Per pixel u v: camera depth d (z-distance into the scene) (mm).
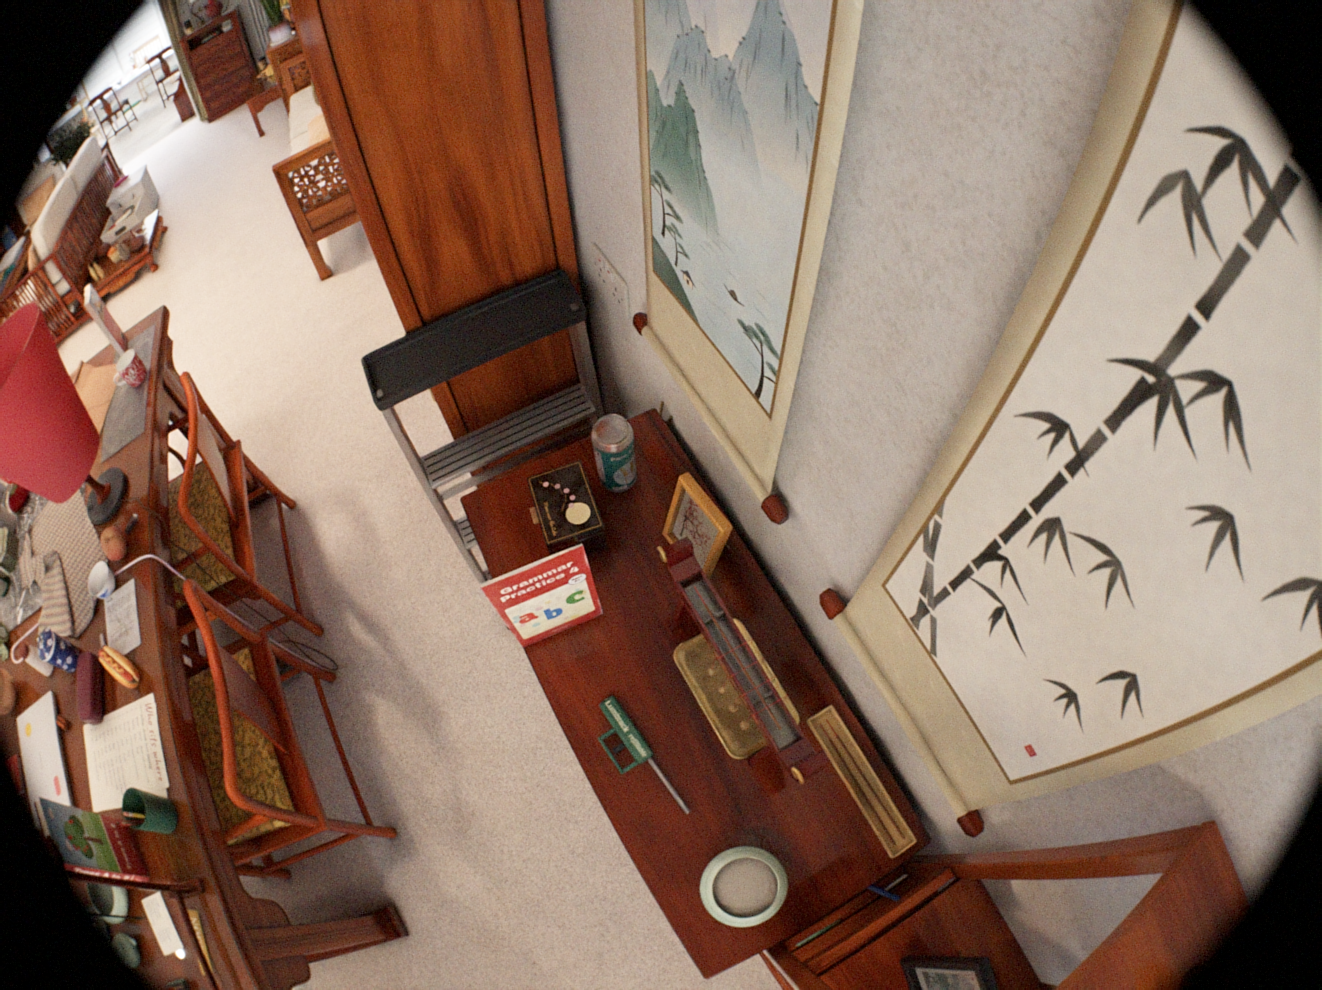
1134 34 176
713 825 852
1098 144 237
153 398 1390
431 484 1362
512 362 1429
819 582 910
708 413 956
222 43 3775
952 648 597
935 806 822
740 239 645
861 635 793
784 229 562
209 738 1269
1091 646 399
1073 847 472
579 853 1599
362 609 1960
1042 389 365
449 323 1215
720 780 886
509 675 1862
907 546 608
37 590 1074
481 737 1765
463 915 1488
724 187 620
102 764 879
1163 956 243
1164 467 288
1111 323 289
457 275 1161
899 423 575
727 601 1027
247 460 1847
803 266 564
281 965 861
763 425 806
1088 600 389
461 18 746
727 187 615
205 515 1600
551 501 1028
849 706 998
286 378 2479
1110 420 318
